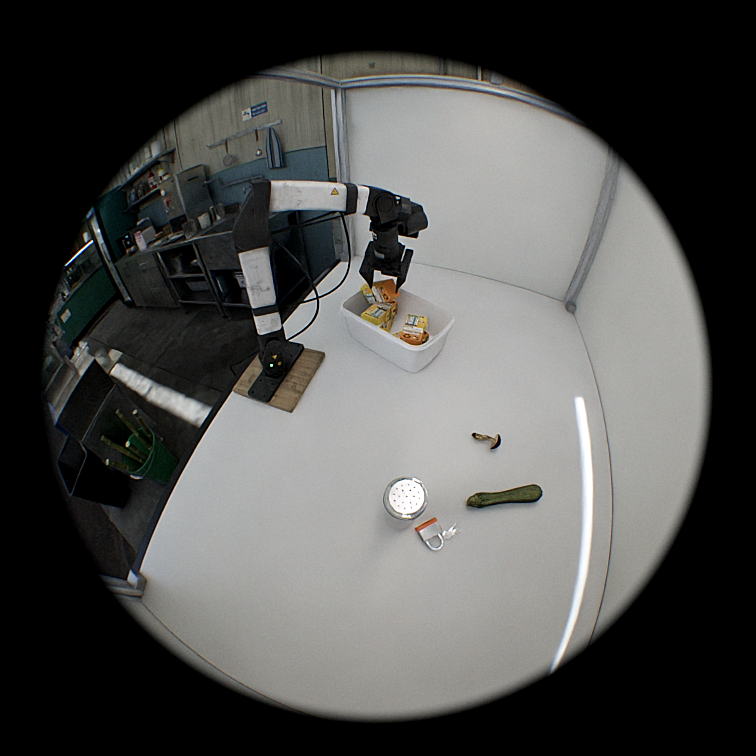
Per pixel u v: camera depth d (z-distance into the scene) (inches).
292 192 13.48
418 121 22.03
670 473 9.55
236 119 41.34
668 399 11.69
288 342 28.13
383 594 14.31
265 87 32.13
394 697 8.43
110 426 36.43
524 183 24.35
